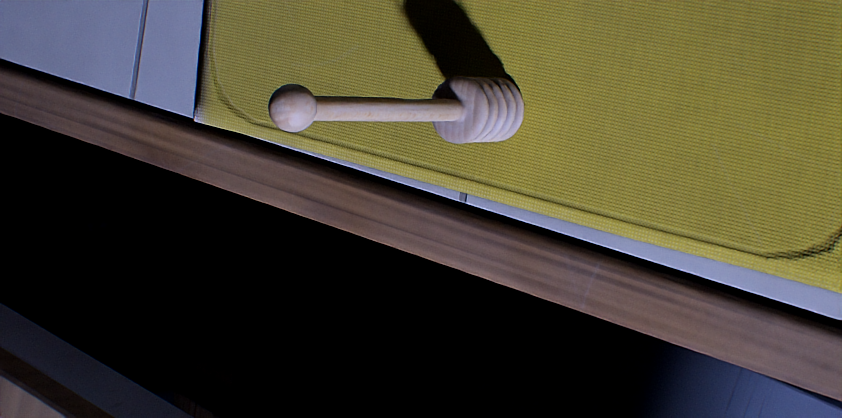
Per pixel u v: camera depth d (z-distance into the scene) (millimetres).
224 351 1638
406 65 451
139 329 1690
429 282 1229
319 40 470
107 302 1723
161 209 1487
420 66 448
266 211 1596
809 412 1045
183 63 507
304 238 1433
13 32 558
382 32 456
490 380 1201
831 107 375
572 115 419
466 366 1214
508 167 433
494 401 1200
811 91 378
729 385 1079
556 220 426
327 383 1302
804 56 378
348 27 463
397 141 455
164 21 511
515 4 427
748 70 387
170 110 513
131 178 1431
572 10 416
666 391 1109
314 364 1309
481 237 439
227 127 496
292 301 1448
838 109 374
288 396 1460
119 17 524
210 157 501
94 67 533
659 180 404
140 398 538
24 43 554
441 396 1231
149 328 1703
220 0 494
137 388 546
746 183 390
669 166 402
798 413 1049
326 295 1422
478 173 439
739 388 1074
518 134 430
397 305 1250
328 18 467
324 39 469
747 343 393
